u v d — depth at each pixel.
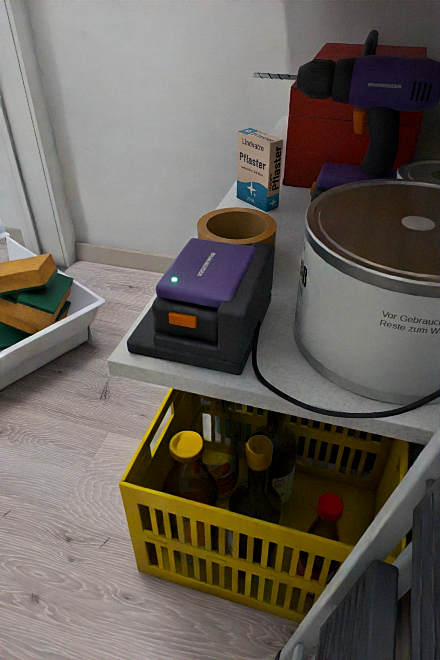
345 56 0.896
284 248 0.671
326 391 0.466
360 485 0.917
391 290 0.386
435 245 0.416
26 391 1.125
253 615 0.758
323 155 0.781
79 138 1.341
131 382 1.144
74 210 1.490
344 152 0.769
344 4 0.988
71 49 1.204
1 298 1.115
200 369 0.491
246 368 0.491
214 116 1.197
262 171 0.724
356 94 0.623
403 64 0.599
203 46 1.111
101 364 1.192
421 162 0.600
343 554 0.599
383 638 0.372
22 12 1.145
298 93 0.738
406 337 0.406
